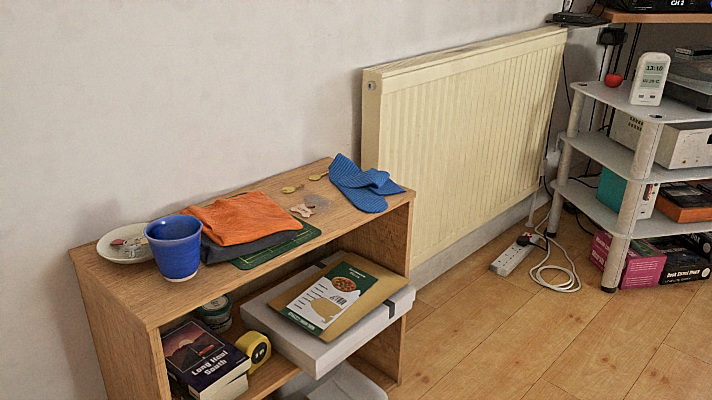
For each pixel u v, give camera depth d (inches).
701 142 65.96
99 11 32.91
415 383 57.56
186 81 38.47
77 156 34.69
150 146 38.07
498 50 61.60
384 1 50.53
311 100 47.80
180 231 33.79
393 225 46.98
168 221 33.41
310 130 48.89
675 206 70.98
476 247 81.46
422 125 55.87
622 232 68.46
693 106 66.31
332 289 44.79
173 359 38.04
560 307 69.66
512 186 76.93
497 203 74.97
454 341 63.52
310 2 44.25
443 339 63.80
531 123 74.70
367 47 50.84
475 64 58.99
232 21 39.61
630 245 74.38
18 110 31.49
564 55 83.10
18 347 35.99
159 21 35.72
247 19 40.47
